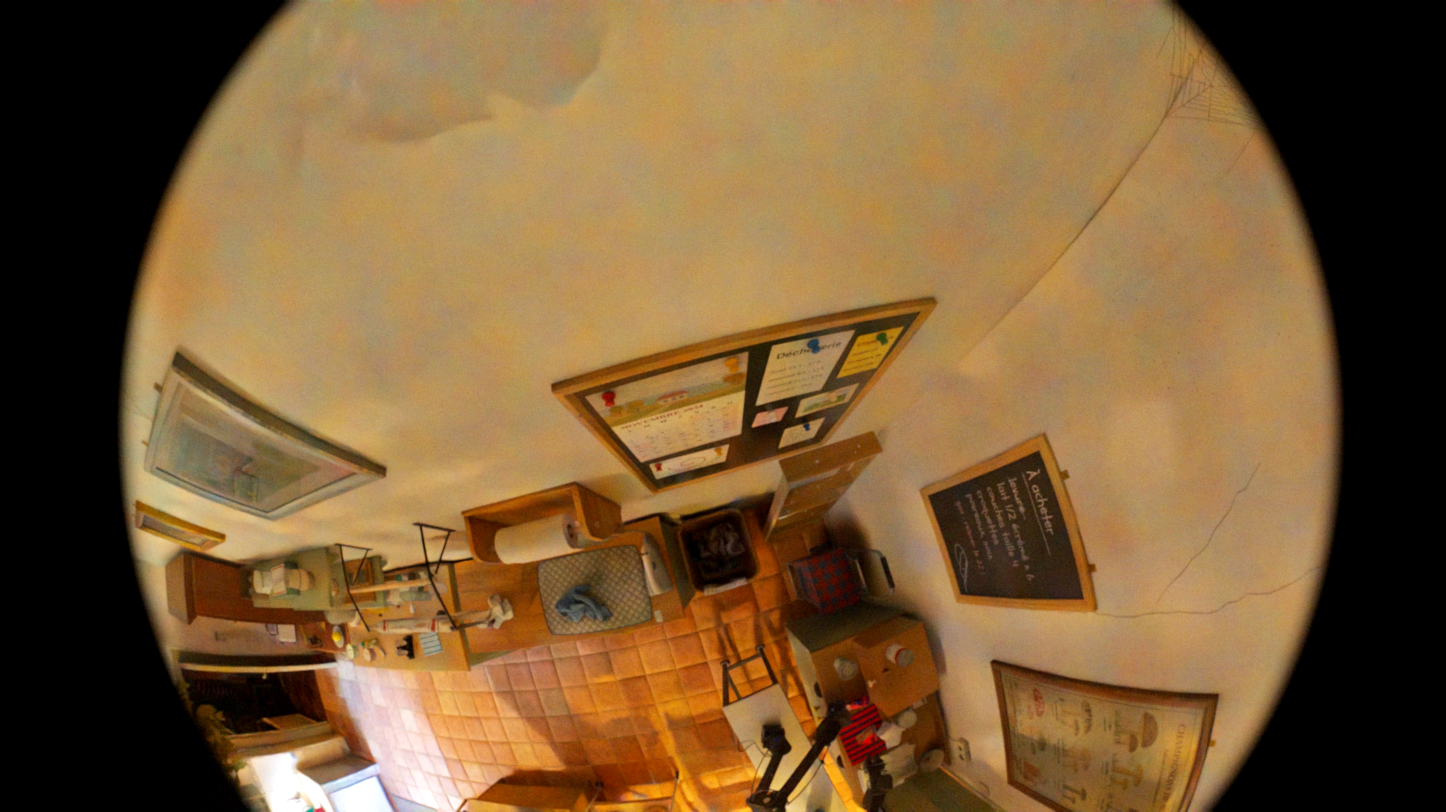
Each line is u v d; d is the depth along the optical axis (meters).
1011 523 0.765
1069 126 0.192
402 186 0.143
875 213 0.323
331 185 0.102
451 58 0.088
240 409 0.147
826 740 1.004
